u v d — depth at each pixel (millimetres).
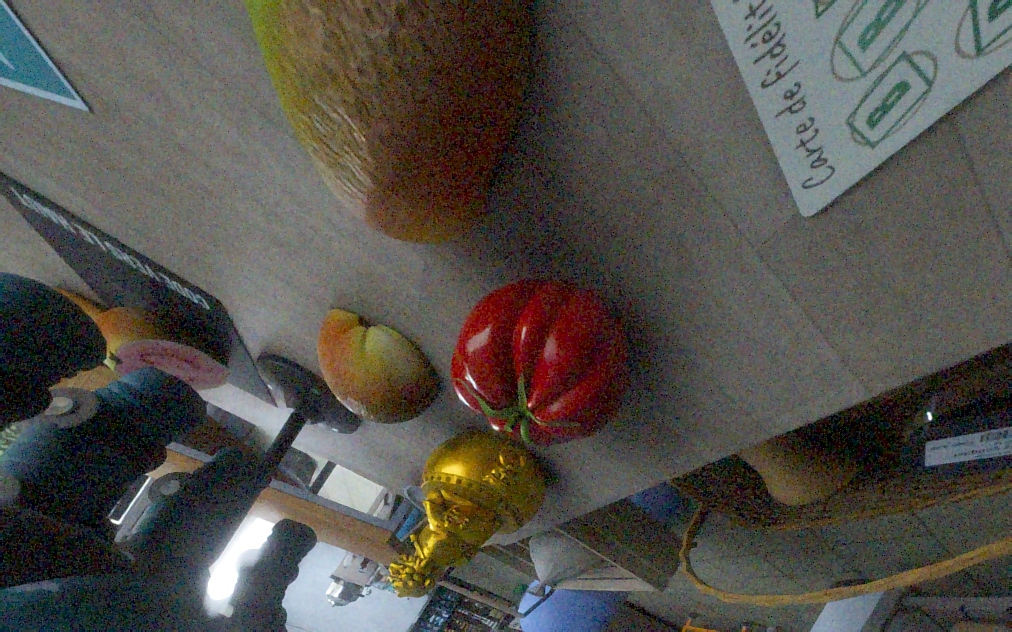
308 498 729
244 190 164
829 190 102
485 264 158
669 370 176
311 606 6465
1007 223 97
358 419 346
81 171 186
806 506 603
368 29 84
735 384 171
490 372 154
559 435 183
